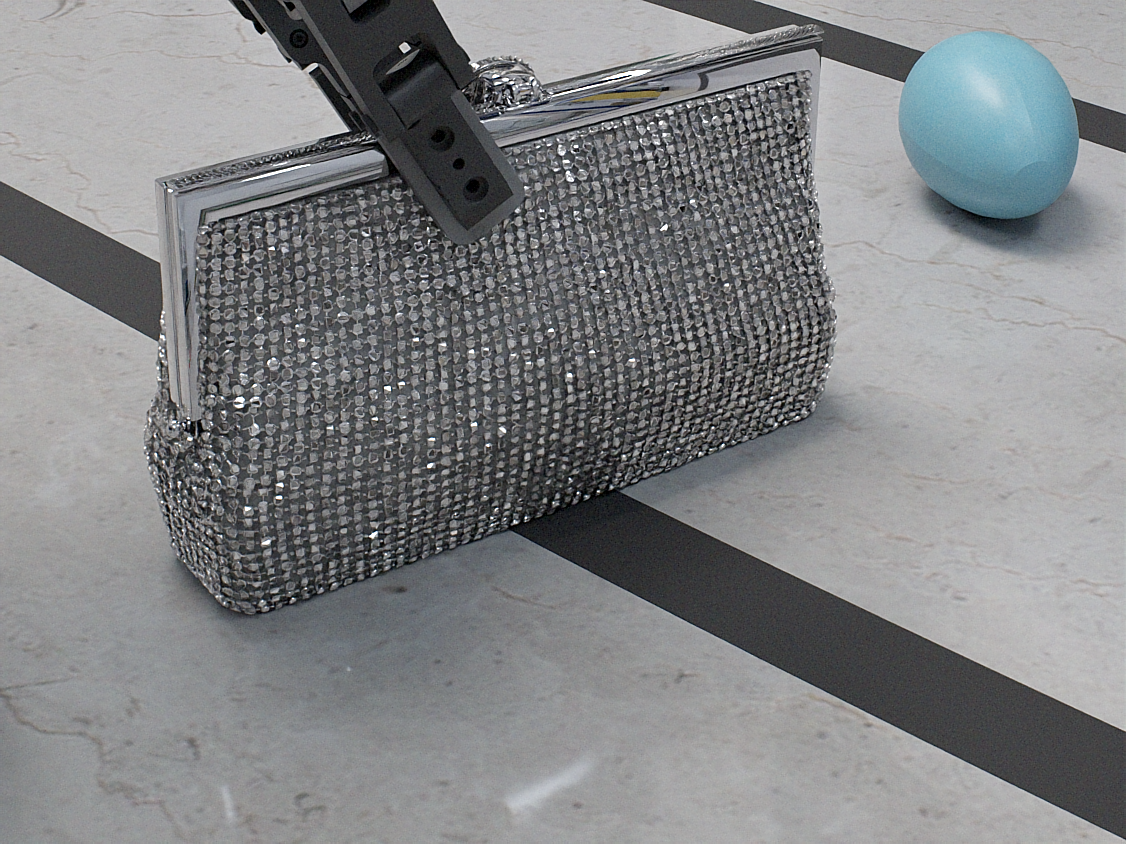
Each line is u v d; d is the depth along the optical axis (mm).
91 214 729
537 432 550
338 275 514
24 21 893
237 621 524
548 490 563
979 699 504
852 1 940
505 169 522
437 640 521
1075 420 623
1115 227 742
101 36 879
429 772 476
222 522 512
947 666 516
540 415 548
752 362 589
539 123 544
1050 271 710
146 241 711
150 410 534
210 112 811
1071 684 510
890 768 481
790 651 520
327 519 522
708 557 556
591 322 553
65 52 862
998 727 495
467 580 544
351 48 458
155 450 537
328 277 512
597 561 553
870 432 615
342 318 515
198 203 493
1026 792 474
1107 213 752
